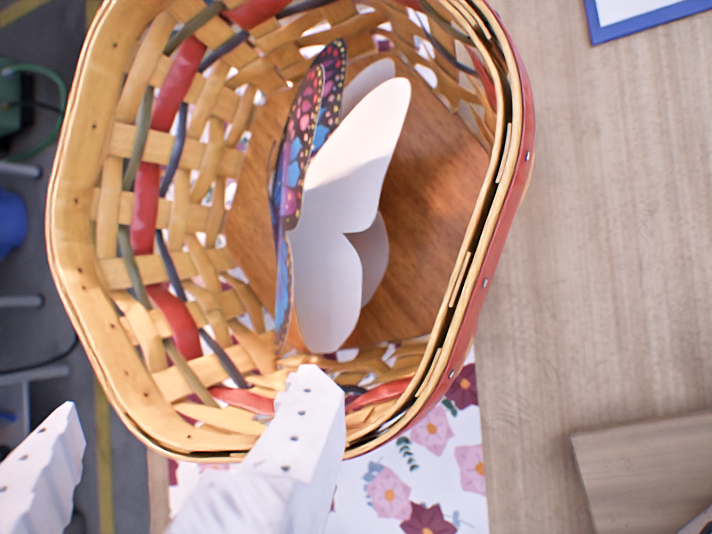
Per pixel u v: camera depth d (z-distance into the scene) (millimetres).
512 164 212
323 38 385
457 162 353
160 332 377
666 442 289
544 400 335
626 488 297
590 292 324
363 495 394
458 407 361
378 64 384
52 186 362
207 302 409
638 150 314
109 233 395
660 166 308
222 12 367
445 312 224
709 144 297
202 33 380
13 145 2099
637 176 314
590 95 328
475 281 222
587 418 323
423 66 367
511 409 345
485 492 350
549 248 337
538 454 336
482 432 354
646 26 311
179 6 360
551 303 335
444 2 227
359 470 396
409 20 332
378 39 401
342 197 338
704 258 296
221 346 398
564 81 336
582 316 326
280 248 345
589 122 328
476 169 347
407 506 377
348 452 243
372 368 350
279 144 425
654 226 309
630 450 297
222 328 405
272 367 402
